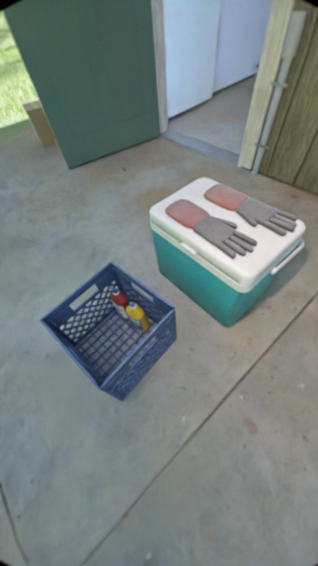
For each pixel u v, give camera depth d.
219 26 2.167
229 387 0.821
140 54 1.620
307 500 0.640
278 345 0.894
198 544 0.610
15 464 0.746
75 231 1.418
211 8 1.917
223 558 0.592
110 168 1.853
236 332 0.940
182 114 2.393
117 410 0.810
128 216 1.458
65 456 0.745
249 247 0.670
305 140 1.286
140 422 0.782
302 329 0.923
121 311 0.945
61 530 0.648
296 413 0.758
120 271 0.842
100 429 0.780
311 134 1.249
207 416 0.778
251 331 0.937
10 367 0.939
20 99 3.241
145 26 1.533
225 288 0.753
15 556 0.621
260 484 0.666
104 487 0.692
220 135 2.023
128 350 0.937
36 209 1.601
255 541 0.604
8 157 2.149
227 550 0.599
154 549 0.611
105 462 0.726
